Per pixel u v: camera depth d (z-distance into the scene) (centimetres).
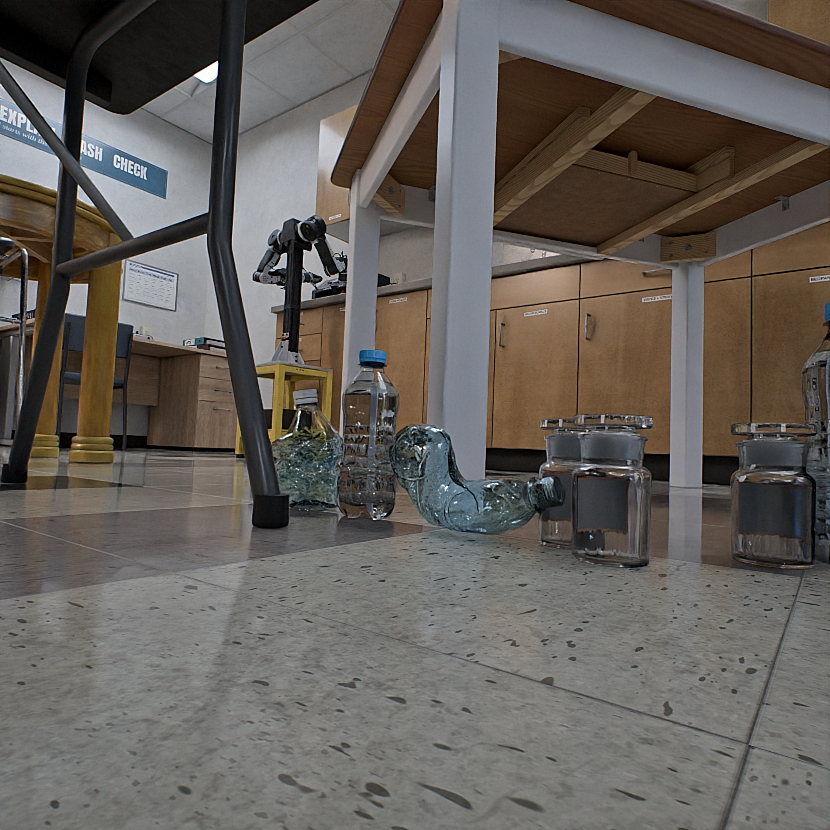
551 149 118.6
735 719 17.9
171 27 87.1
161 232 68.8
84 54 87.4
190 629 24.3
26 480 91.9
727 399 194.0
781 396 184.7
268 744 15.3
